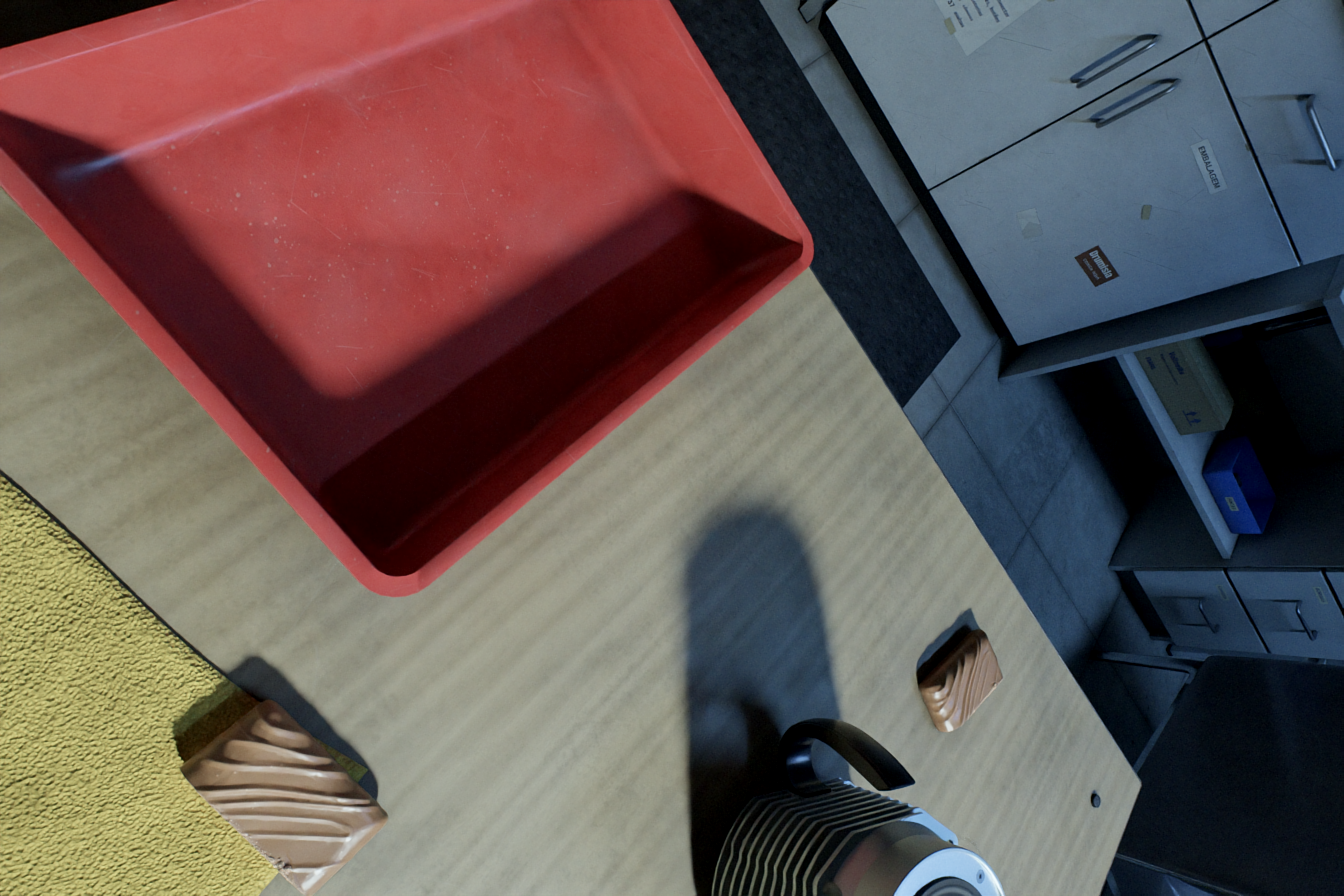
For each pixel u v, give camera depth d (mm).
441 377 308
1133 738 2175
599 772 328
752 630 382
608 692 335
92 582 240
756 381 402
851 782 405
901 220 1881
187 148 268
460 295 316
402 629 291
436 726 293
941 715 436
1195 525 2126
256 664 263
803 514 409
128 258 254
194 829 247
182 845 245
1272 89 1287
